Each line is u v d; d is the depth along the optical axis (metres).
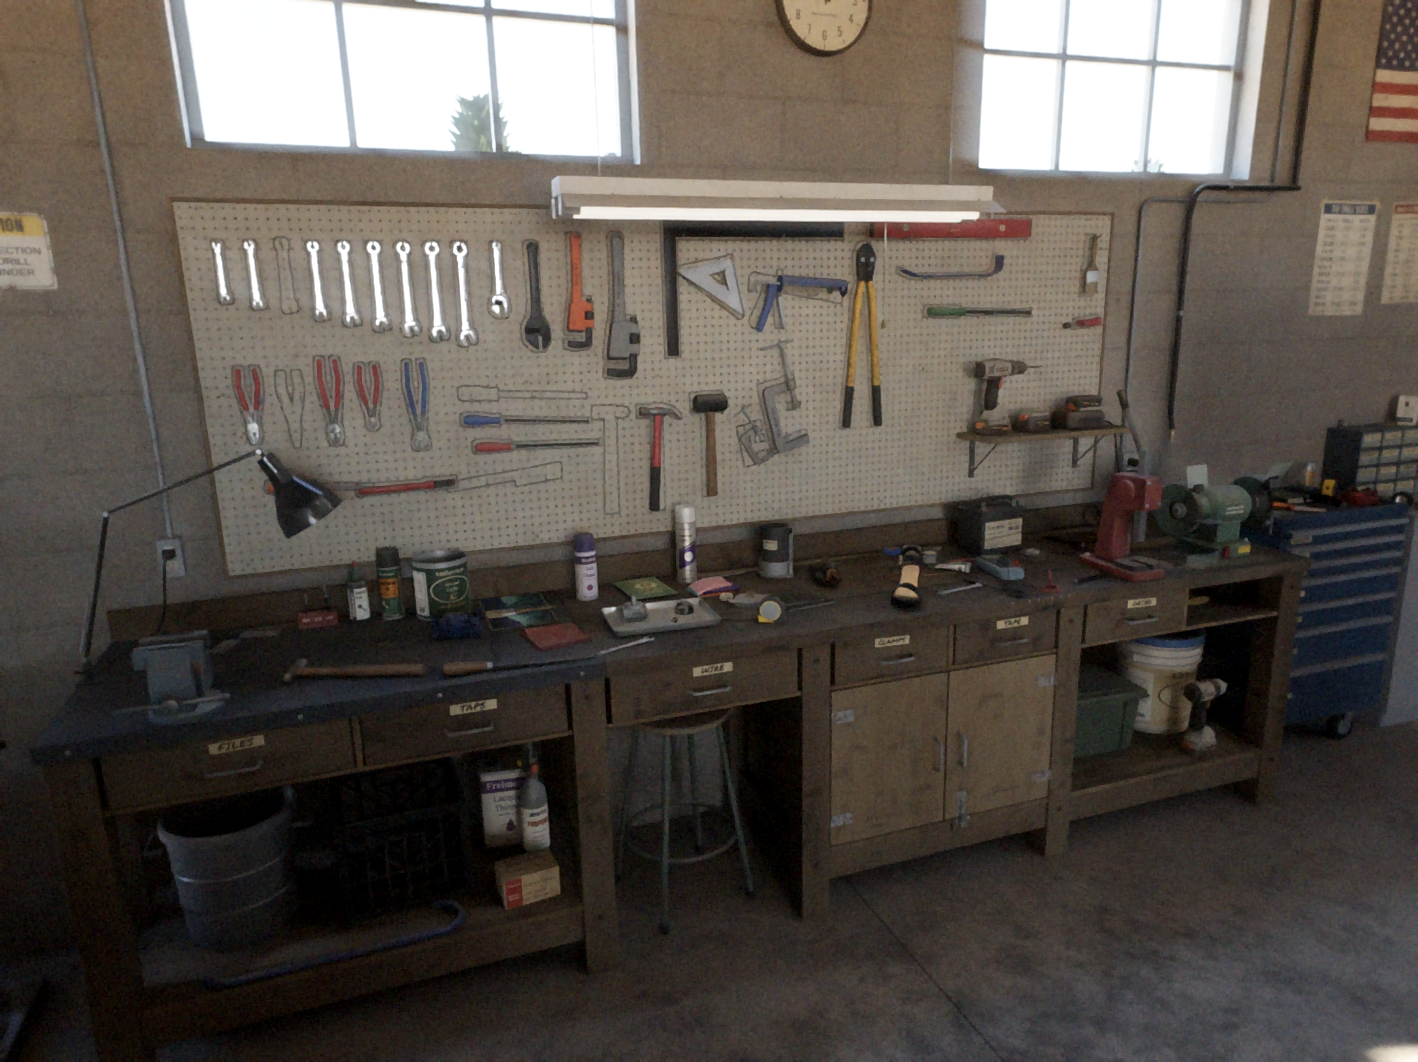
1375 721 3.938
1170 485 3.120
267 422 2.602
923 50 3.055
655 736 3.243
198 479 2.597
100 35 2.325
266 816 2.563
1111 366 3.576
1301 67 3.582
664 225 2.852
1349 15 3.607
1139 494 2.884
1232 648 3.622
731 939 2.686
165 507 2.566
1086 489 3.622
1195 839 3.137
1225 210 3.605
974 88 3.144
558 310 2.806
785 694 2.584
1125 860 3.027
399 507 2.768
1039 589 2.841
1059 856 3.054
